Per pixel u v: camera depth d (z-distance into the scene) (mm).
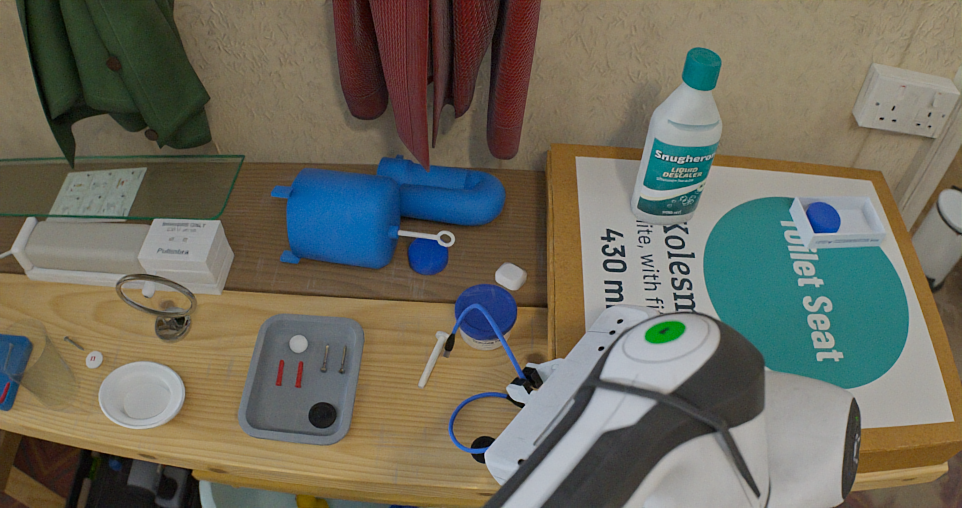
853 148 866
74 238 759
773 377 415
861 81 773
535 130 900
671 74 807
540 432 519
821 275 708
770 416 389
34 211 881
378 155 954
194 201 885
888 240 741
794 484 352
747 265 718
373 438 673
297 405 691
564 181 799
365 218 734
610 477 282
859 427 377
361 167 920
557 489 285
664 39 767
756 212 768
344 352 728
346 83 744
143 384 699
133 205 883
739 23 735
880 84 733
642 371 328
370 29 696
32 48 593
